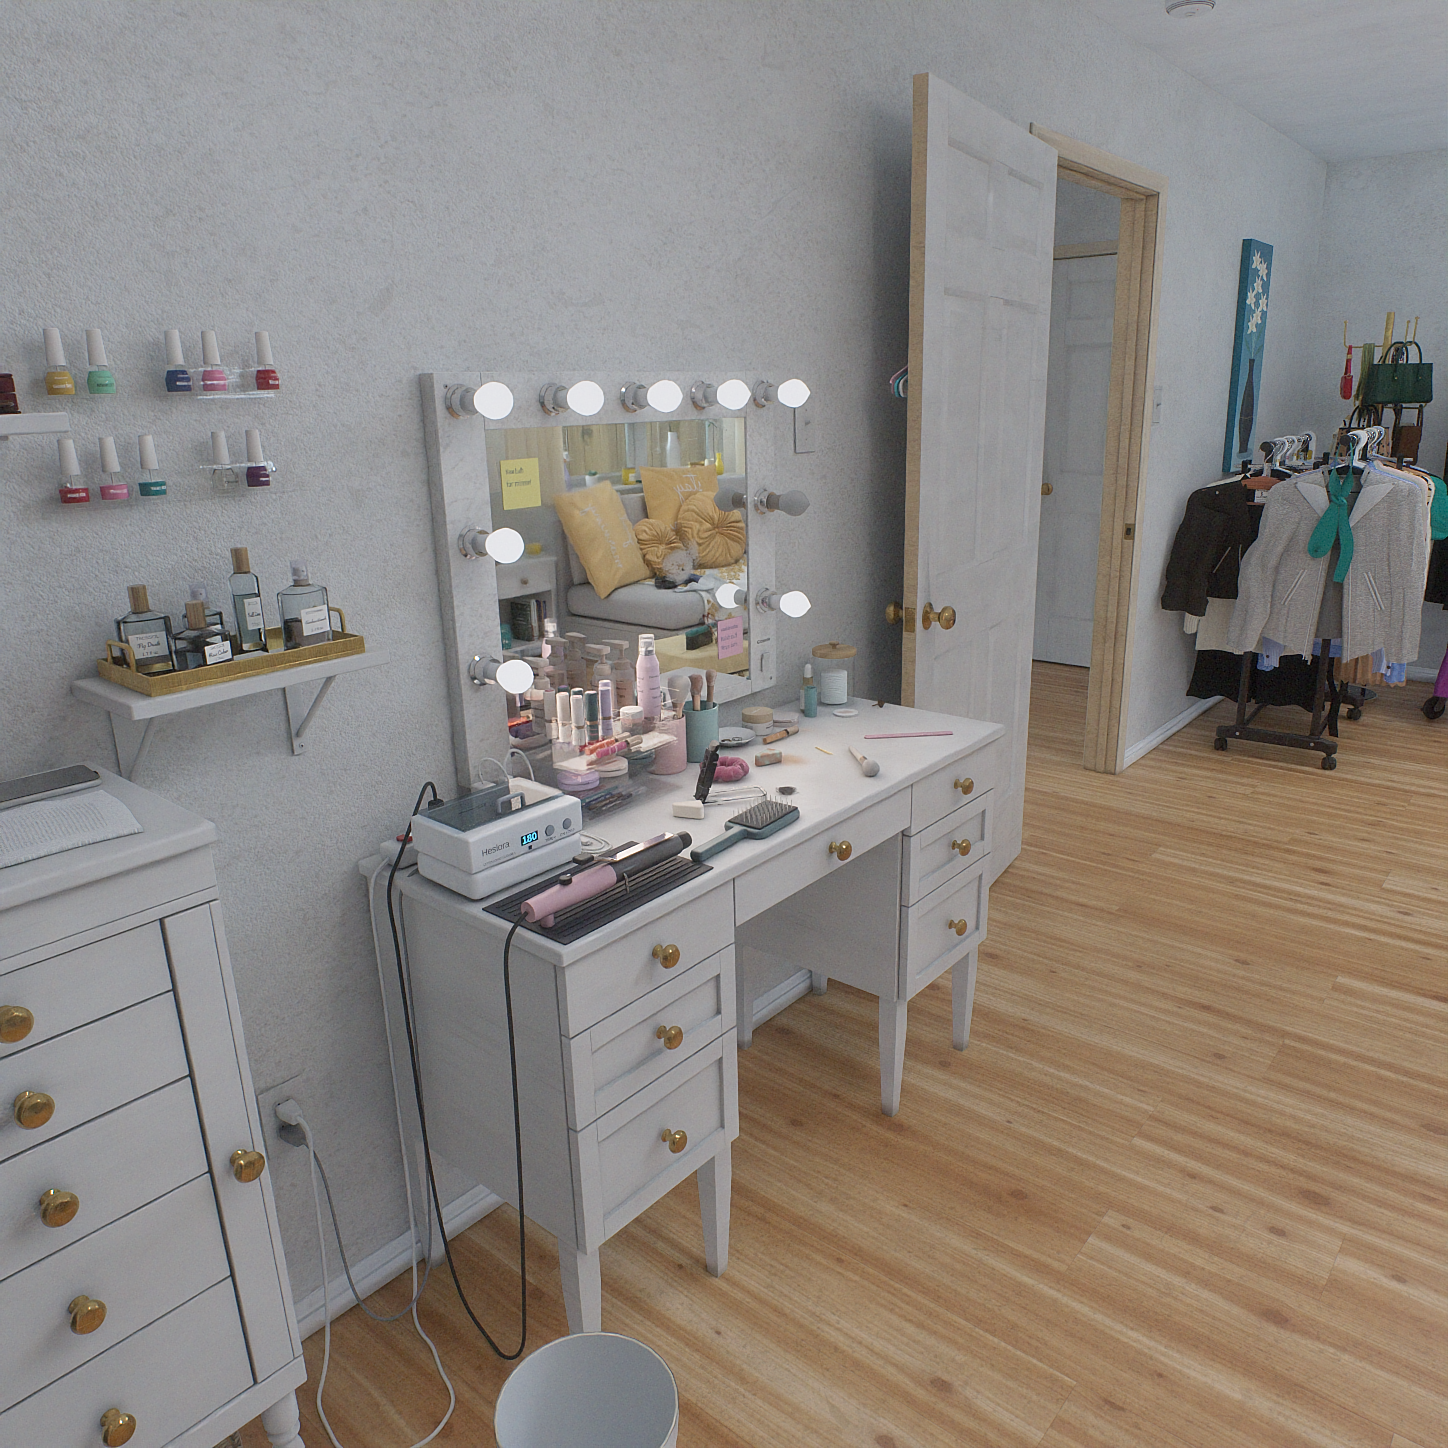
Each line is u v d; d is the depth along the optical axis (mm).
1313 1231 1866
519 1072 1494
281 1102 1601
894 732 2182
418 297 1563
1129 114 3290
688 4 1860
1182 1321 1693
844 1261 1840
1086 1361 1629
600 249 1805
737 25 1958
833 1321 1718
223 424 1382
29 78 1154
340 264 1464
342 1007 1666
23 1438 1043
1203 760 4264
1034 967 2770
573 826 1585
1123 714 4074
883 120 2341
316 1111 1660
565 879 1411
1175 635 4419
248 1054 1556
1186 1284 1765
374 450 1552
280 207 1389
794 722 2241
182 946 1088
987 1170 2048
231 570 1422
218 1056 1137
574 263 1768
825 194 2232
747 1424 1544
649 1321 1727
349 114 1437
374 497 1564
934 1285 1783
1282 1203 1934
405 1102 1741
